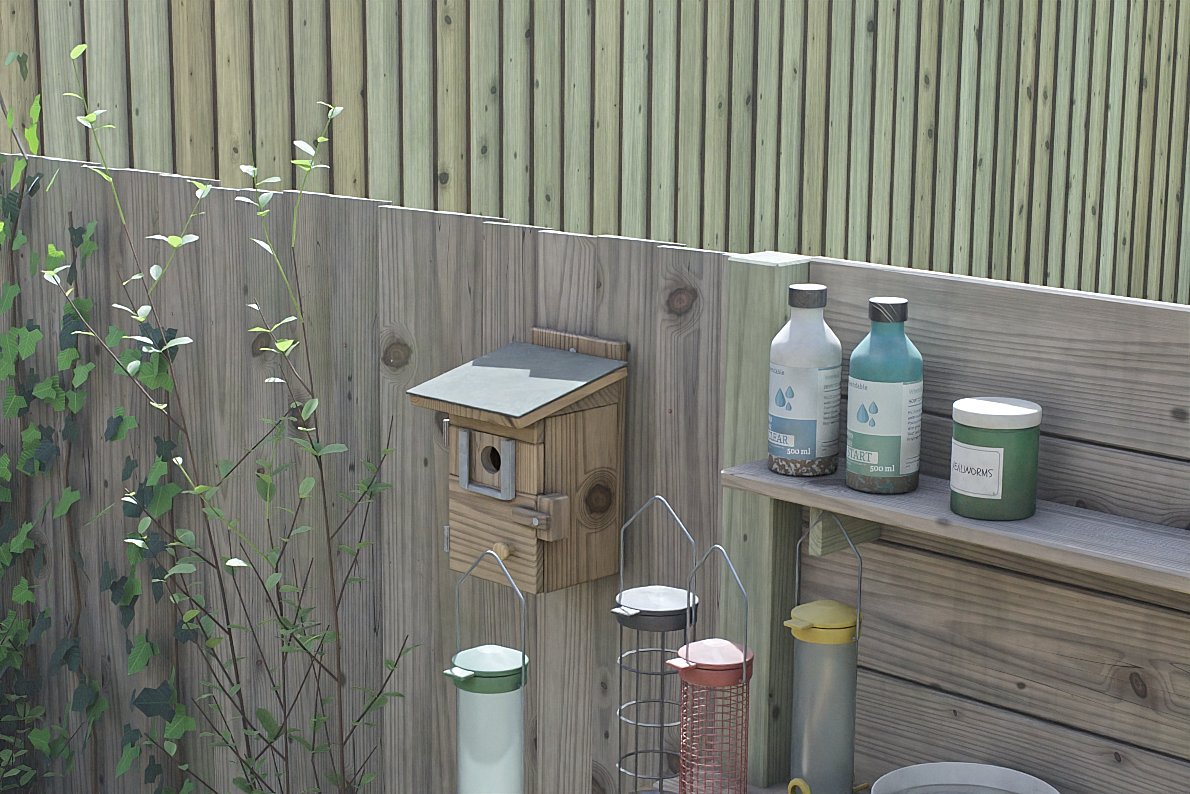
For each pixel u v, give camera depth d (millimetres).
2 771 3526
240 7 4502
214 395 3213
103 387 3413
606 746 2745
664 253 2558
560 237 2678
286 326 3066
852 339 2291
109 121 4317
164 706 3269
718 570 2570
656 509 2624
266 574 3189
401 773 3037
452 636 2923
